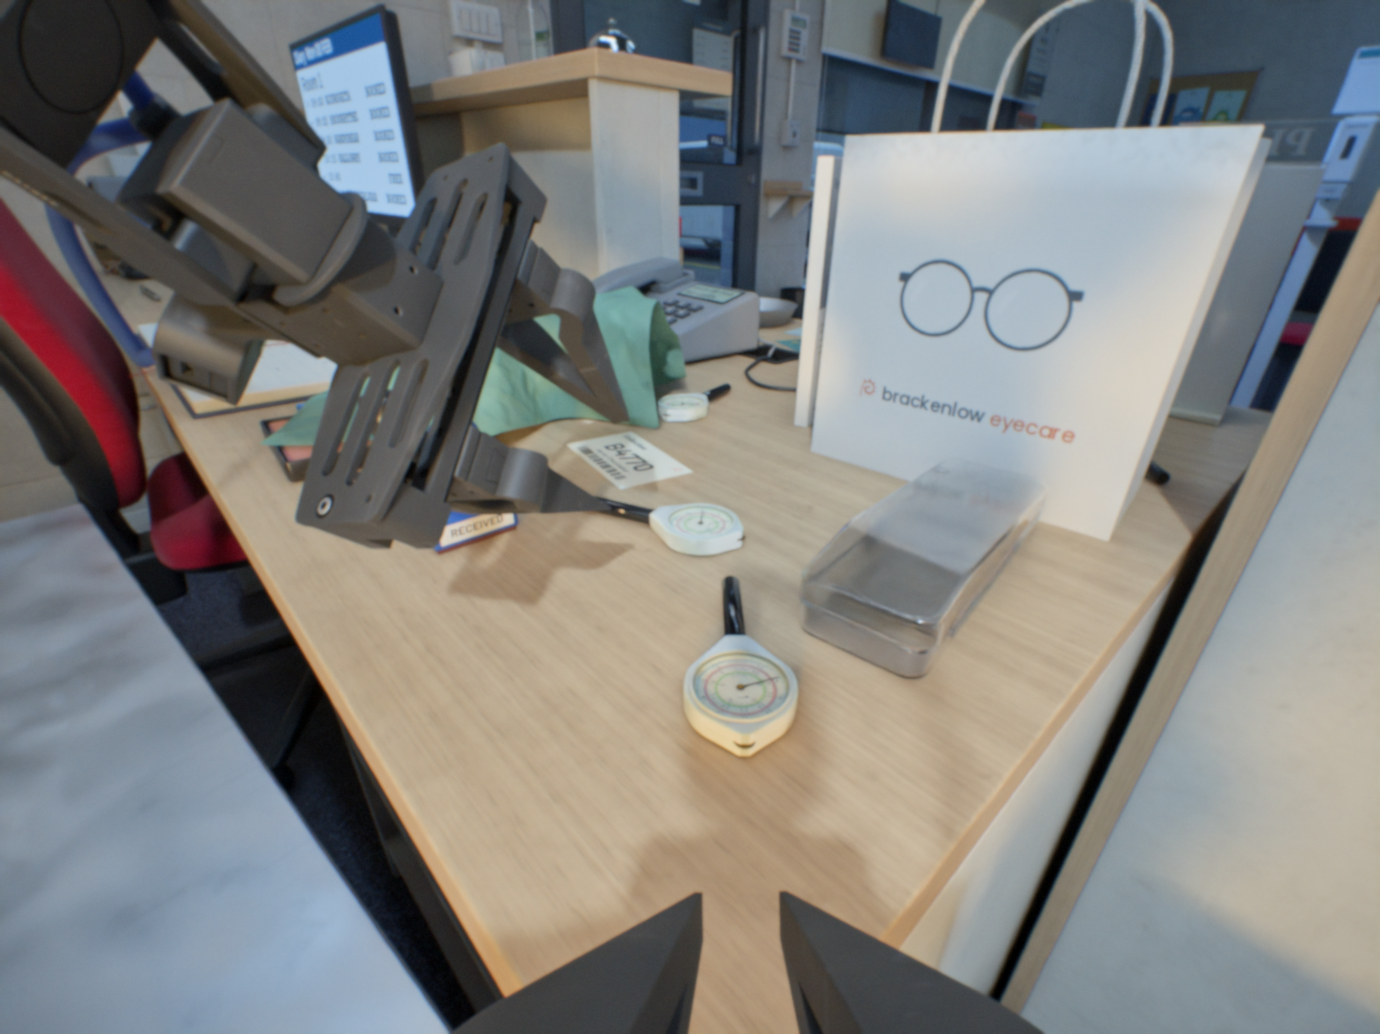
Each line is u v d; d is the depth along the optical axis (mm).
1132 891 496
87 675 358
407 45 1812
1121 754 455
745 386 678
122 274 1221
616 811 215
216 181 156
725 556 366
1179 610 566
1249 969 449
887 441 468
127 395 989
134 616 406
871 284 435
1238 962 453
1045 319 373
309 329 205
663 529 371
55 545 480
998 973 641
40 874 257
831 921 105
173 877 257
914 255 409
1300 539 353
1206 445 553
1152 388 352
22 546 477
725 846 205
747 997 167
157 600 1029
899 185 401
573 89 939
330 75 1128
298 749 1156
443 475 205
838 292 453
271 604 1543
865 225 424
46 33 128
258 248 167
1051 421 390
